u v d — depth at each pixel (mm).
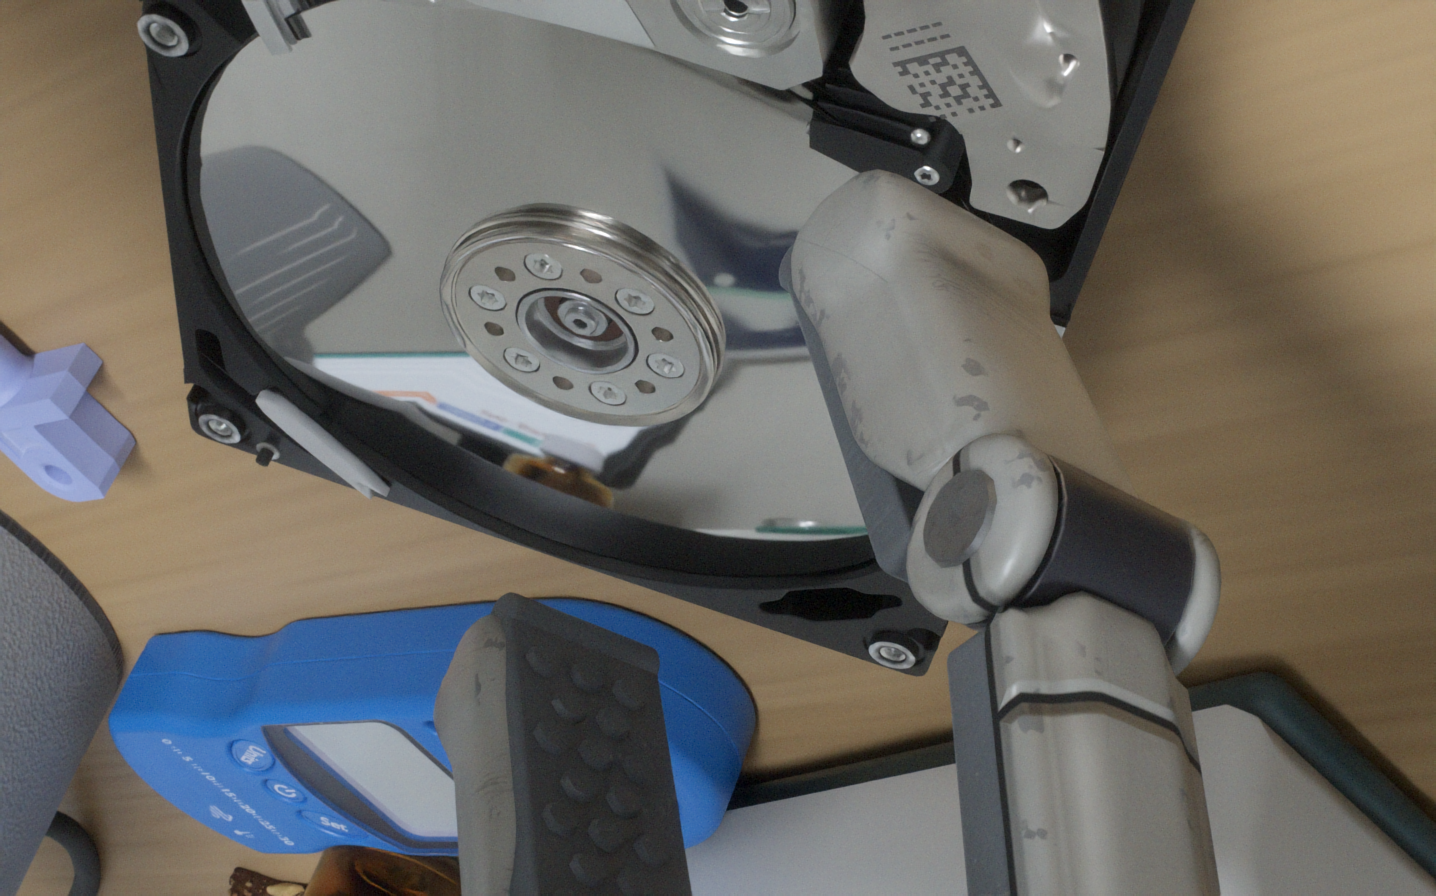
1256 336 256
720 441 264
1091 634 131
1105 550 135
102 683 411
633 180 232
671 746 337
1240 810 286
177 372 332
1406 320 247
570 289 247
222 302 271
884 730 354
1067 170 213
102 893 535
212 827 416
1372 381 256
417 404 277
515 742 176
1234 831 284
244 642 392
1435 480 267
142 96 282
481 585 355
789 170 224
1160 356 264
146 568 386
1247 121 231
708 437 264
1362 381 257
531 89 225
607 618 344
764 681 352
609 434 270
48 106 289
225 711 381
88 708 407
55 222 310
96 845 508
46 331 334
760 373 251
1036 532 132
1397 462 266
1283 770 292
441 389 273
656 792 181
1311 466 272
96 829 499
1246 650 307
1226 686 304
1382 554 281
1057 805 123
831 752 364
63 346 336
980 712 129
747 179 227
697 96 219
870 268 158
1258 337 256
